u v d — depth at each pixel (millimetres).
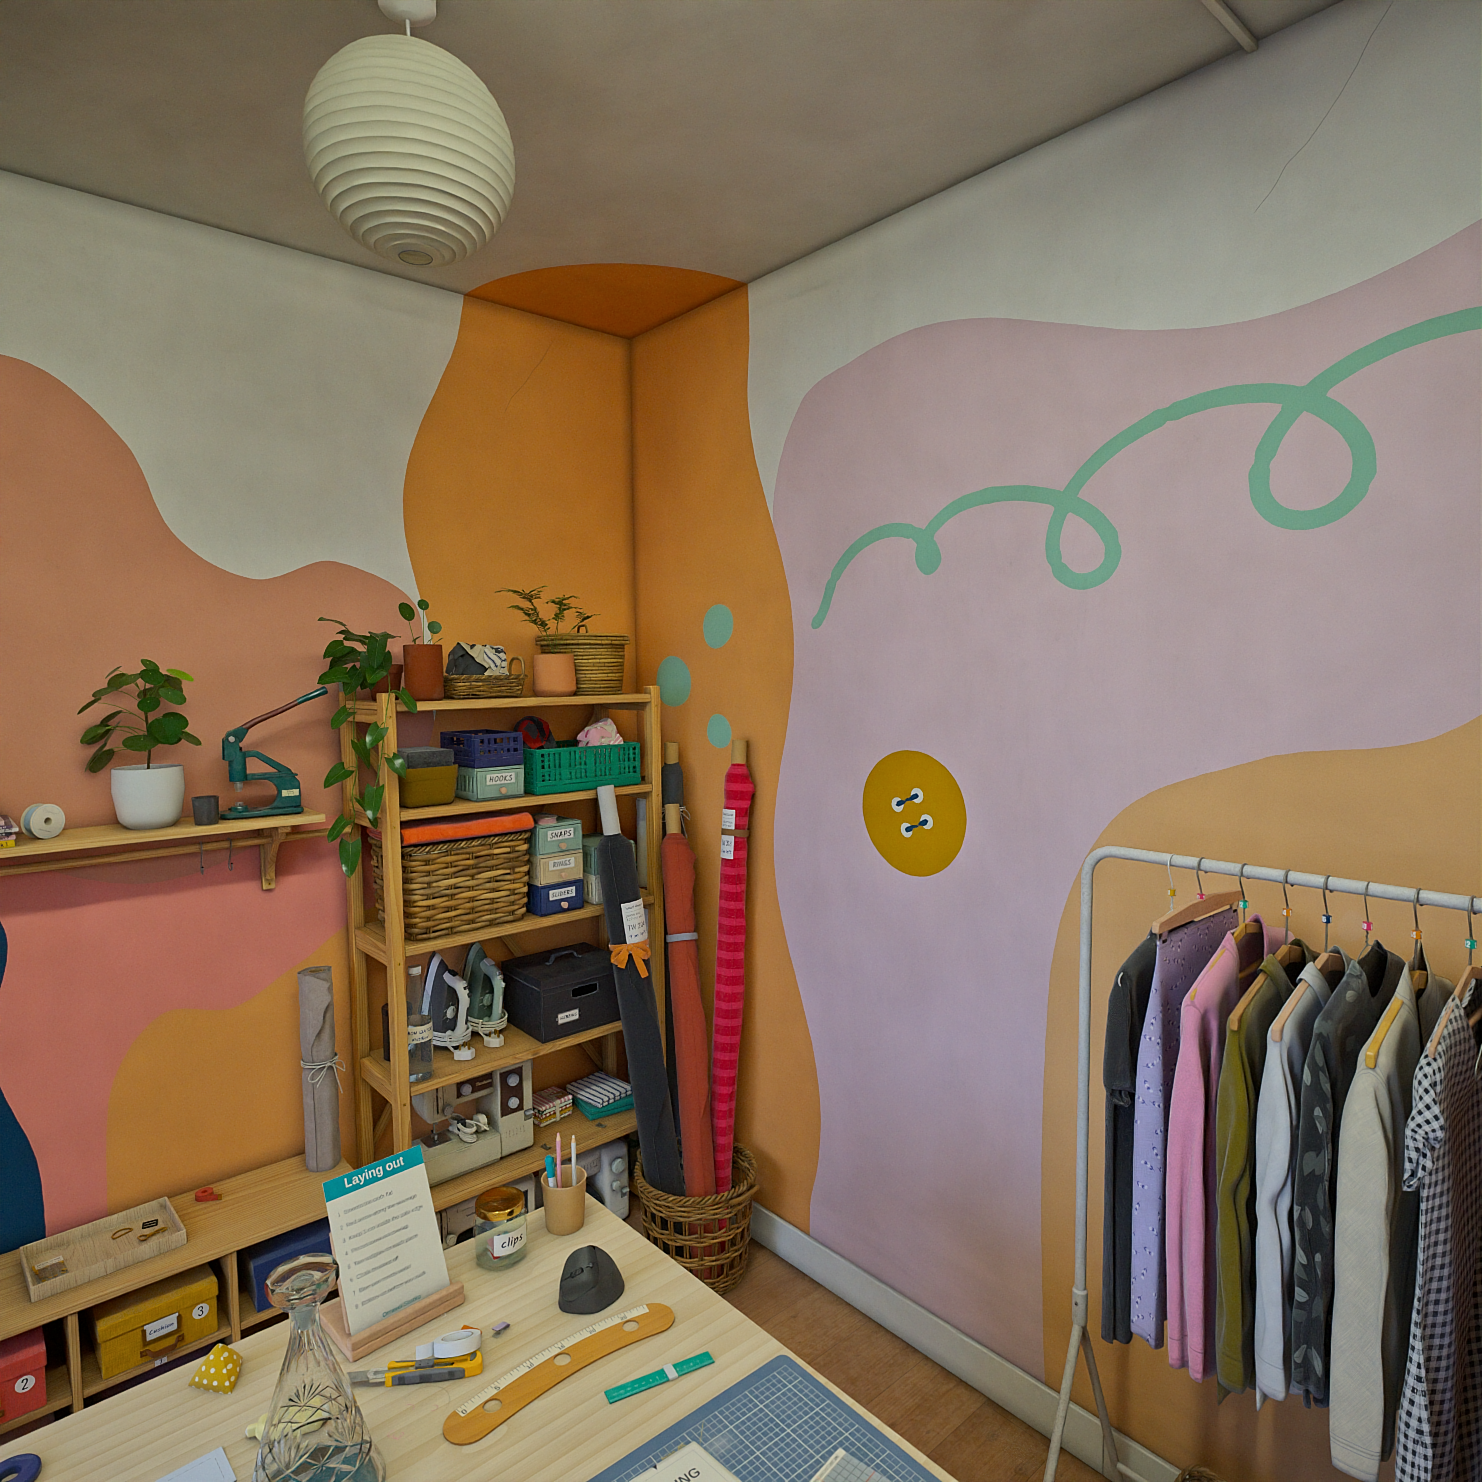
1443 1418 1318
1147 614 1938
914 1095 2479
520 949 3053
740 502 2868
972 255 2205
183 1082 2445
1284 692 1751
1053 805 2125
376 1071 2595
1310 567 1707
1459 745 1555
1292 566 1729
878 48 1733
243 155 2067
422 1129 2888
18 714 2182
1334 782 1697
